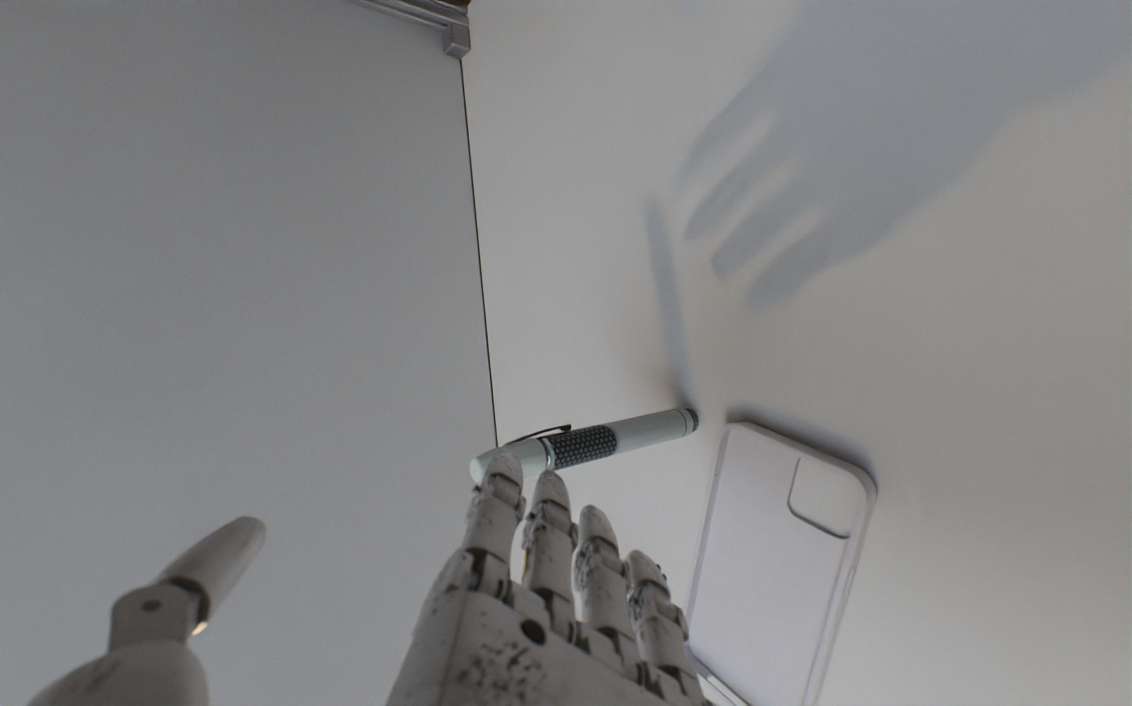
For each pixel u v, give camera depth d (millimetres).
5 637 283
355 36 422
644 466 339
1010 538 199
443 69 468
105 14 327
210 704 335
